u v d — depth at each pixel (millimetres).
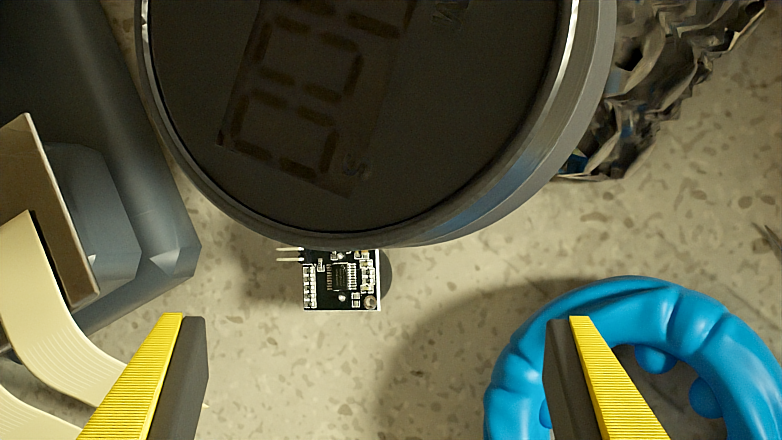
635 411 85
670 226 259
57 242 263
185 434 89
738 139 253
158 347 93
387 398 288
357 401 291
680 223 258
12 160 269
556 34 152
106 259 273
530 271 272
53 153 273
